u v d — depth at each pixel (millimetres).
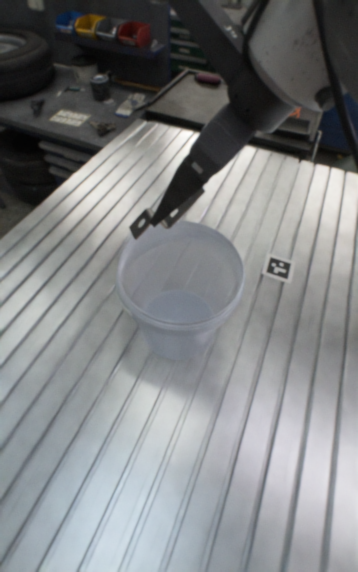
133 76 1537
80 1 1375
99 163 940
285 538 411
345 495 432
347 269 694
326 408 505
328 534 409
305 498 429
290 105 204
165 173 914
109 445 465
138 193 852
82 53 1566
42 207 806
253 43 173
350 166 1359
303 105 185
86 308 616
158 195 848
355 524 412
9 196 2178
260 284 664
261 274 695
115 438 471
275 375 538
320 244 742
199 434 477
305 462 456
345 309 627
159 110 1184
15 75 1319
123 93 1471
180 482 438
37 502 427
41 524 406
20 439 468
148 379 529
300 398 514
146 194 850
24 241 728
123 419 488
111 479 438
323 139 2445
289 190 893
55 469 447
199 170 221
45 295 633
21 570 378
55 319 599
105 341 584
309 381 533
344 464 456
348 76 86
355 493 434
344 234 765
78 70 1467
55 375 542
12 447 461
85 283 654
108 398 508
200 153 209
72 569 380
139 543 396
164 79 1476
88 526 406
